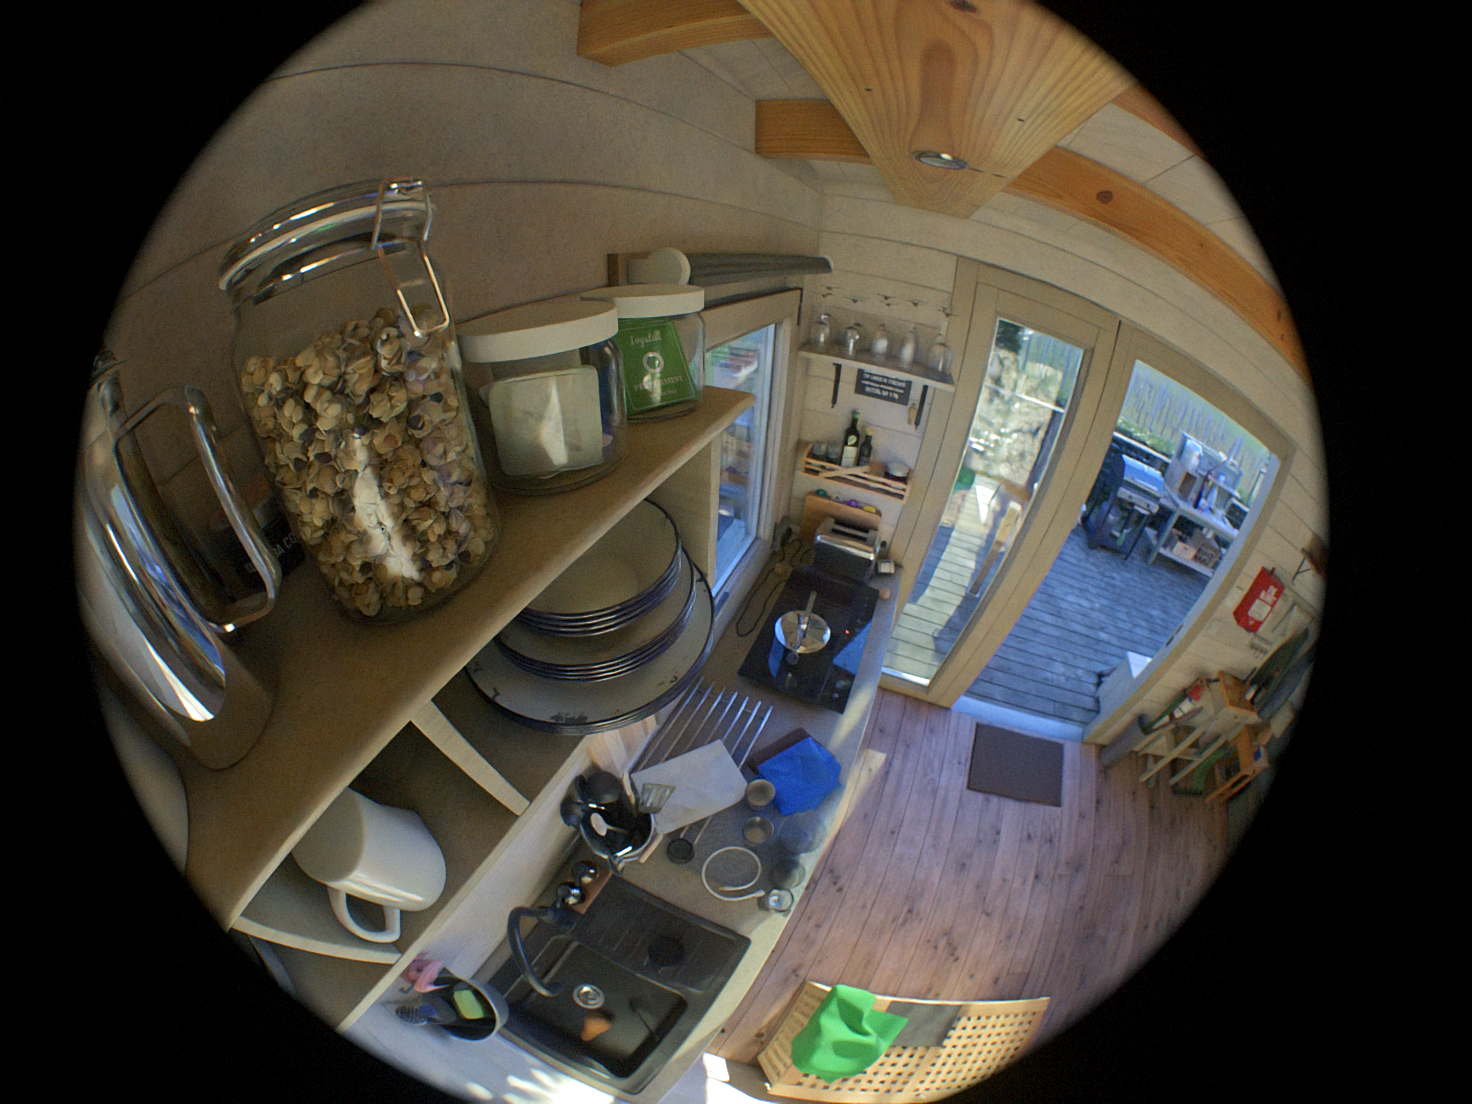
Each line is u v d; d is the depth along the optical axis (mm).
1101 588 2801
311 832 137
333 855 131
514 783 289
